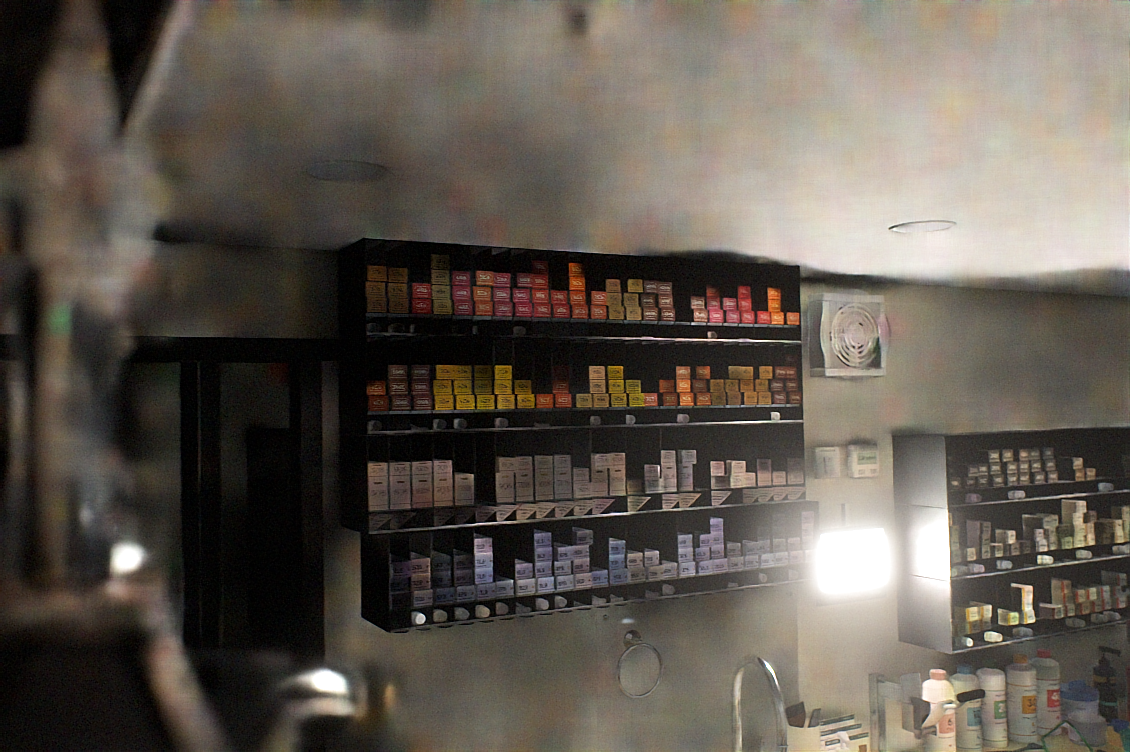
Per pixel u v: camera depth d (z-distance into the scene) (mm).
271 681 417
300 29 905
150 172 1422
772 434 2496
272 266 2066
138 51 346
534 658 2309
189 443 2846
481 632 2251
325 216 1760
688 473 2318
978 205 1772
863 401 2811
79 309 324
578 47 963
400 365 2007
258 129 1219
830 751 2582
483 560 2070
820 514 2723
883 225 1952
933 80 1081
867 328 2736
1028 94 1137
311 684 452
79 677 317
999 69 1050
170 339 1956
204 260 2004
